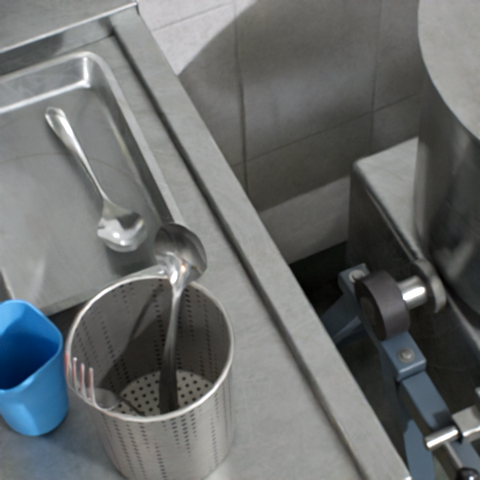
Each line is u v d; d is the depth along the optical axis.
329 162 1.696
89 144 1.038
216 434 0.812
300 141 1.625
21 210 1.000
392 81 1.611
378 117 1.663
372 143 1.707
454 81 1.021
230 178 0.993
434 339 1.307
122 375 0.882
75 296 0.913
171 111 1.039
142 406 0.889
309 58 1.496
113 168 1.021
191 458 0.812
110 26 1.103
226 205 0.977
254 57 1.448
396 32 1.532
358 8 1.462
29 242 0.980
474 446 1.319
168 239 0.779
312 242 1.847
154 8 1.311
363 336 1.836
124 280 0.800
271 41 1.439
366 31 1.504
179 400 0.890
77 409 0.891
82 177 1.017
